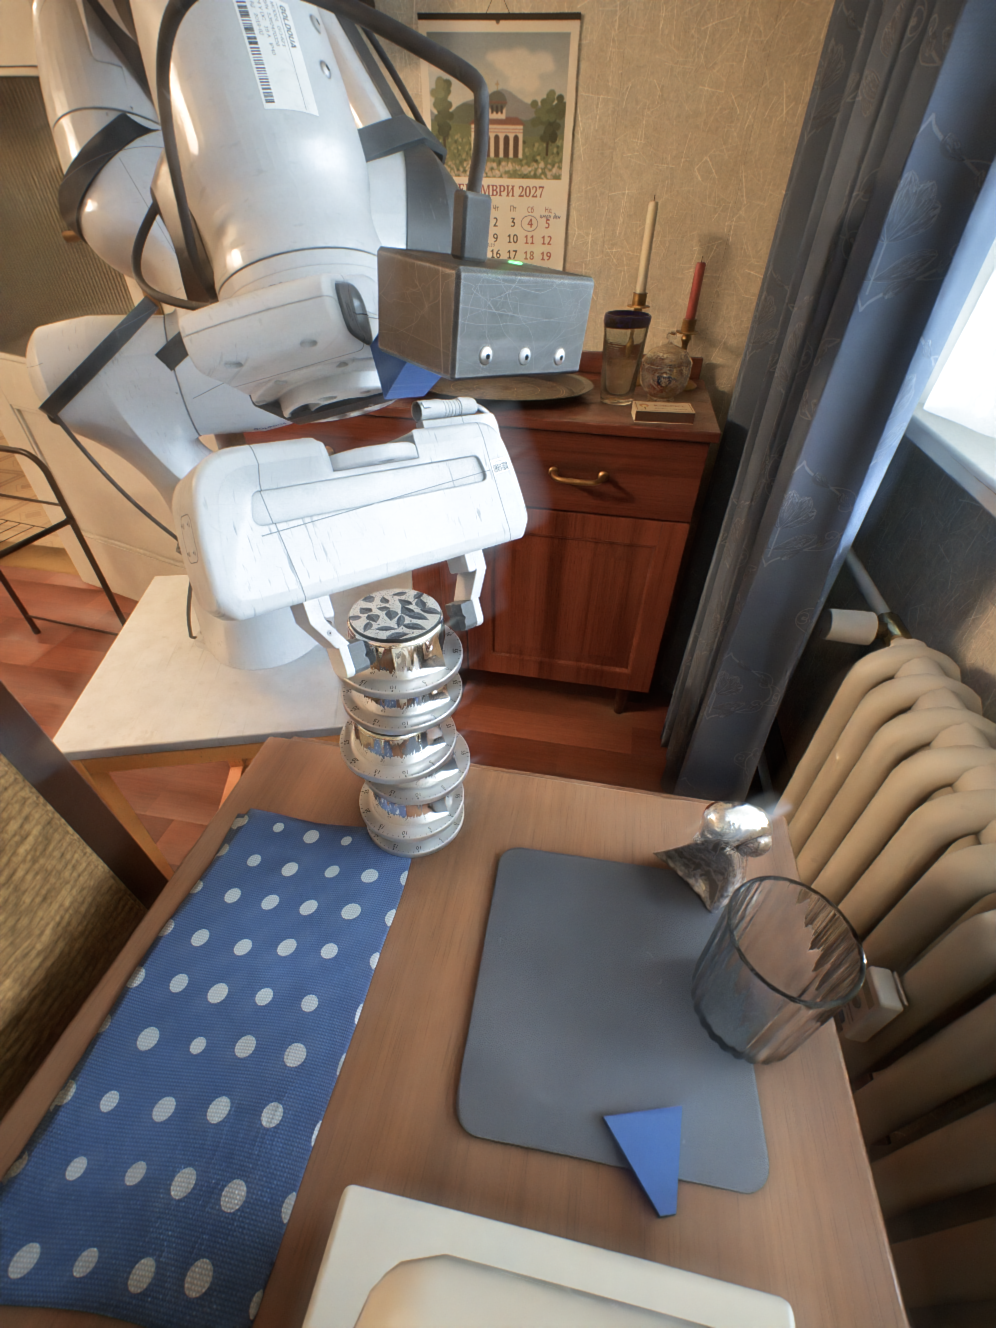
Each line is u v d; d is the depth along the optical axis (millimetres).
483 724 1567
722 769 1041
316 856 430
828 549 764
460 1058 335
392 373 248
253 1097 318
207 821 1309
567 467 1139
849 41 837
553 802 475
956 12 503
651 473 1118
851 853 722
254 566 265
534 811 468
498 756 1479
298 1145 303
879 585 1088
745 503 995
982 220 526
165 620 826
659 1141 302
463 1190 292
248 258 253
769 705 936
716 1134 309
